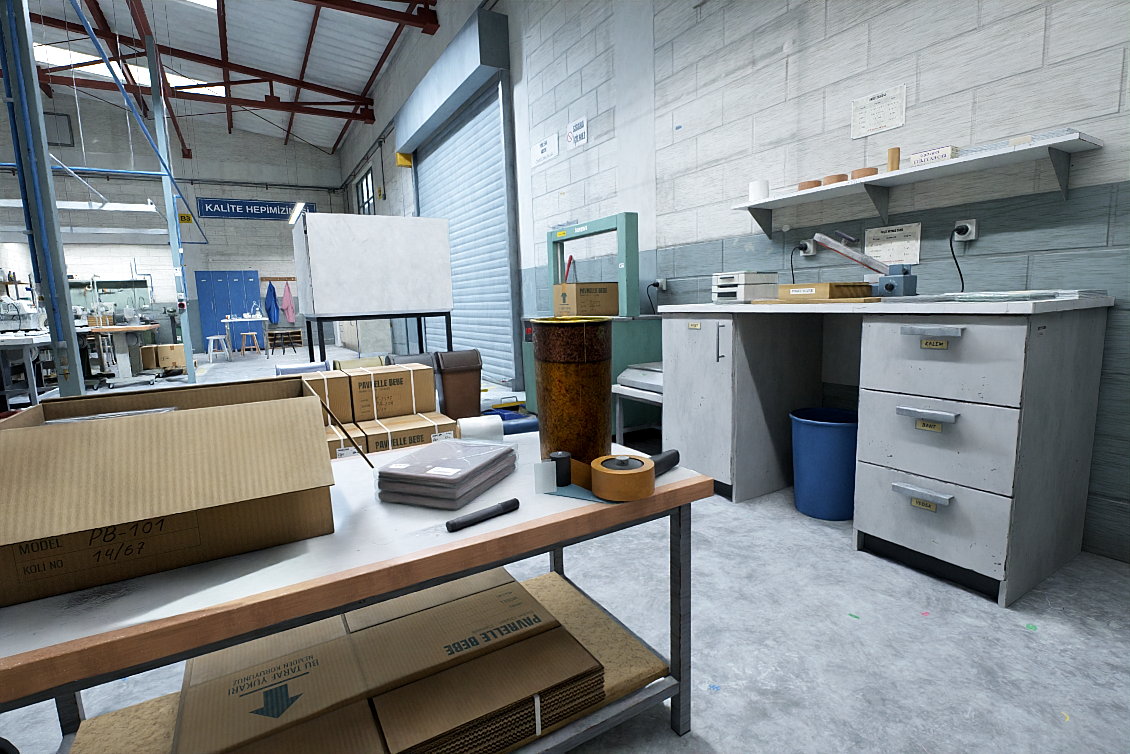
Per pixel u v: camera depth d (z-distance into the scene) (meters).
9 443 0.613
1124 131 1.592
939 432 1.563
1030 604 1.492
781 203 2.525
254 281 11.977
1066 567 1.678
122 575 0.693
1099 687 1.170
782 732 1.092
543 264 4.789
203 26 7.614
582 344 1.011
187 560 0.728
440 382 3.889
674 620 1.068
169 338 14.077
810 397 2.498
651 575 1.737
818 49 2.397
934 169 1.890
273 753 0.804
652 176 3.432
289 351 11.575
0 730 1.154
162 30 7.780
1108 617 1.416
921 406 1.601
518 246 5.172
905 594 1.570
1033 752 1.015
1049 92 1.733
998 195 1.883
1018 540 1.475
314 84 9.042
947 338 1.521
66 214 10.575
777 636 1.402
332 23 7.362
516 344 5.294
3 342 3.447
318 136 12.086
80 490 0.615
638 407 3.255
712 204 3.033
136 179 11.059
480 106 5.554
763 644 1.373
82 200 10.677
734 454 2.285
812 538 1.954
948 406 1.537
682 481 1.003
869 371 1.727
